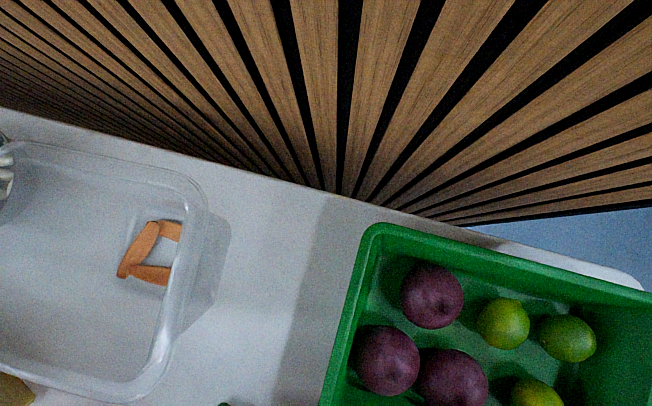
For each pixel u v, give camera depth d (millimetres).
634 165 264
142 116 557
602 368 318
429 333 350
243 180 375
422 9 172
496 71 189
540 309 353
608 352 317
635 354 294
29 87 565
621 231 1101
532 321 352
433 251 306
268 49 233
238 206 371
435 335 350
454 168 386
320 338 352
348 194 809
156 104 457
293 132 417
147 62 328
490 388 343
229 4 194
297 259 363
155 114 518
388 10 164
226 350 350
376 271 359
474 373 301
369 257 299
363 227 367
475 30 162
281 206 371
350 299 284
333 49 211
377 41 191
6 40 353
